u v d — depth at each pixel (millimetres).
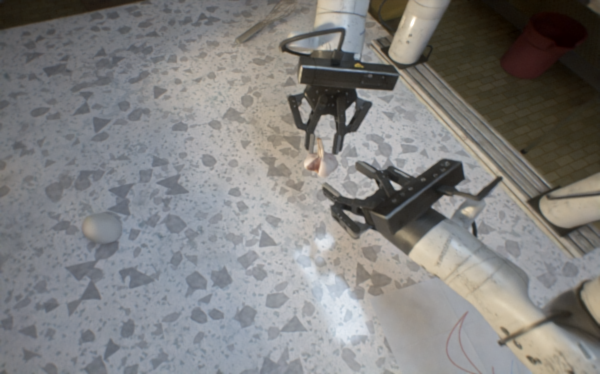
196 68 833
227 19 939
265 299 558
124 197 643
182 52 861
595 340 249
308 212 644
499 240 632
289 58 867
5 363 495
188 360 508
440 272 331
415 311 559
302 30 929
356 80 354
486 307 301
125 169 675
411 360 521
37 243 589
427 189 308
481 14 2175
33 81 786
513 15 2104
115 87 788
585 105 1248
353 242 617
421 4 670
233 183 669
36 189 643
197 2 974
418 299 569
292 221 633
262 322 540
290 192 665
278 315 547
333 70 341
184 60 846
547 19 1750
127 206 633
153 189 654
